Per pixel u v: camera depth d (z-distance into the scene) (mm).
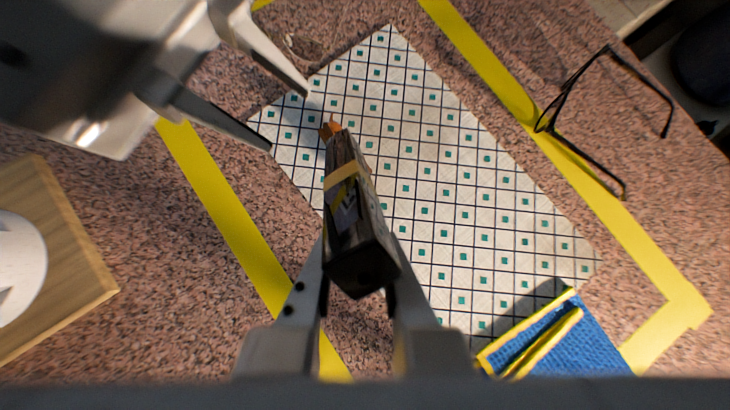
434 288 290
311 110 314
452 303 289
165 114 109
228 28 114
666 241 316
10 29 76
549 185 319
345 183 93
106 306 272
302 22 334
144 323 271
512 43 347
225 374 268
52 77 79
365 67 327
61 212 269
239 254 287
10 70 76
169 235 286
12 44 76
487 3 354
